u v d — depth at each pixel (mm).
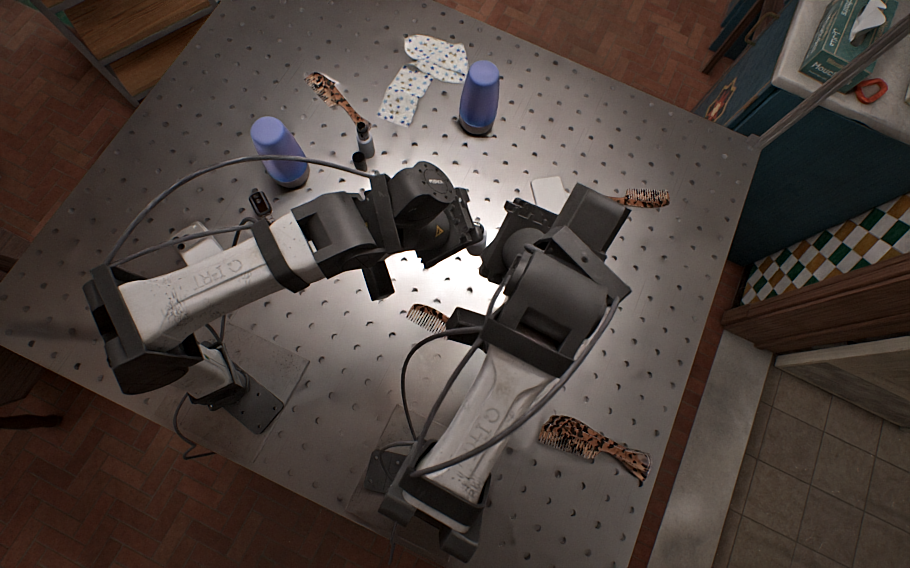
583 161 1043
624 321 955
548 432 865
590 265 388
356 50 1077
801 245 1524
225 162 431
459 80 1072
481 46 1104
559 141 1052
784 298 1444
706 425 1648
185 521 1460
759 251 1678
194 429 835
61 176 1719
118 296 423
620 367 930
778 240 1578
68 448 1490
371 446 860
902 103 1069
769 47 1251
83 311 886
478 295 947
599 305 358
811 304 1340
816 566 1555
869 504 1618
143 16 1620
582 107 1080
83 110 1791
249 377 855
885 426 1693
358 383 887
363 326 915
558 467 873
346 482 842
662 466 1602
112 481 1474
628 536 851
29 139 1748
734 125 1267
